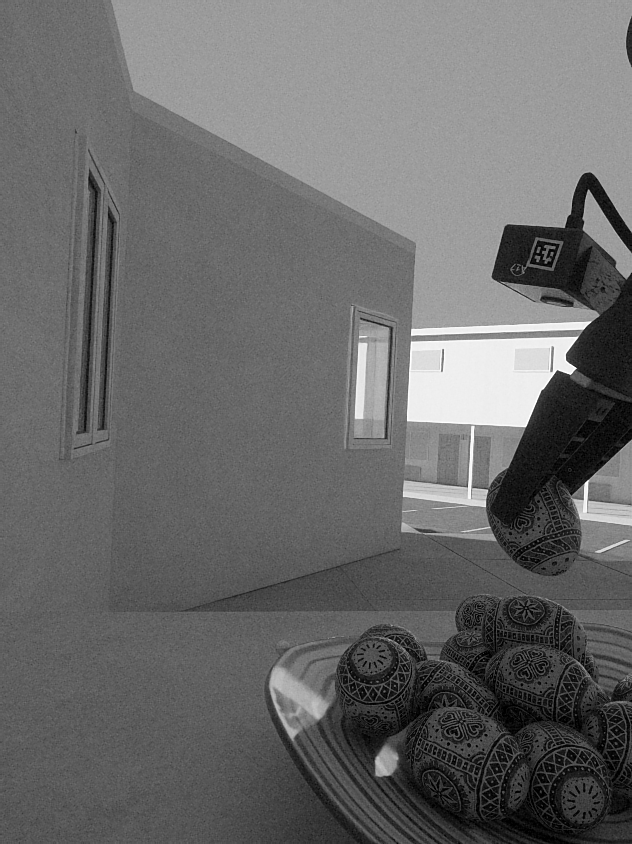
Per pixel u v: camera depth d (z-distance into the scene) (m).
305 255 4.387
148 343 3.338
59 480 2.033
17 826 0.360
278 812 0.385
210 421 3.727
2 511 1.484
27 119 1.523
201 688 0.553
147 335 3.331
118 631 0.683
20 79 1.456
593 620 0.808
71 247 2.018
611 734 0.343
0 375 1.425
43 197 1.693
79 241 2.022
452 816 0.329
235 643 0.665
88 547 2.587
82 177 2.020
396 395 5.511
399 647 0.371
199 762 0.436
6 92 1.369
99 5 2.271
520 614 0.421
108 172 2.618
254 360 4.013
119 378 3.202
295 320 4.330
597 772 0.316
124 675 0.571
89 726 0.477
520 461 0.345
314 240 4.462
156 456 3.415
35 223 1.633
